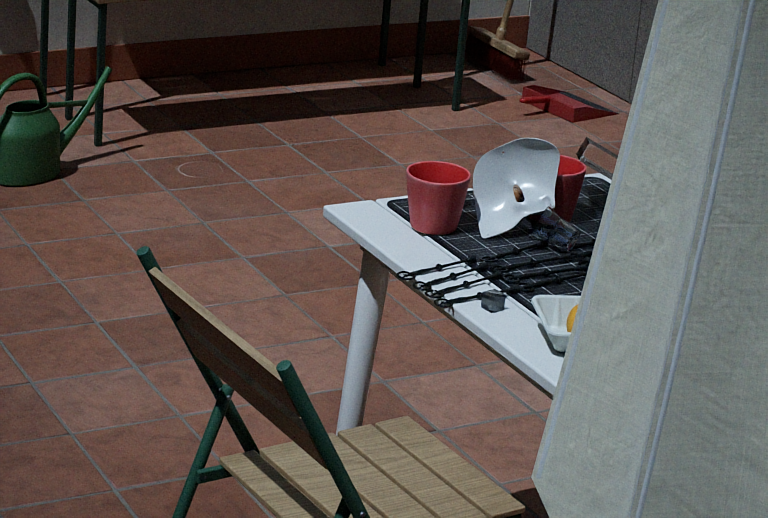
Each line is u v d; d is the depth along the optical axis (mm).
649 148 1548
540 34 6747
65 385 4109
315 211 5182
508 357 2748
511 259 3049
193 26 6172
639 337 1586
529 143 3142
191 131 5708
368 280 3203
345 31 6452
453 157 5680
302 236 5007
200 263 4791
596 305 1616
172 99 5973
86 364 4210
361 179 5441
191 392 4129
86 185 5223
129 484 3737
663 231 1551
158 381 4163
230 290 4647
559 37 6645
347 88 6220
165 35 6135
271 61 6356
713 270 1453
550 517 1692
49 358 4220
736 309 1470
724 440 1508
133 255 4800
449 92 6271
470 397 4221
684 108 1516
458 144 5794
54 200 5099
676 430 1493
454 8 6642
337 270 4819
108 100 5917
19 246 4795
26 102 5218
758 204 1443
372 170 5518
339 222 3163
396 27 6546
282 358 4324
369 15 6484
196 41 6190
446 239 3105
